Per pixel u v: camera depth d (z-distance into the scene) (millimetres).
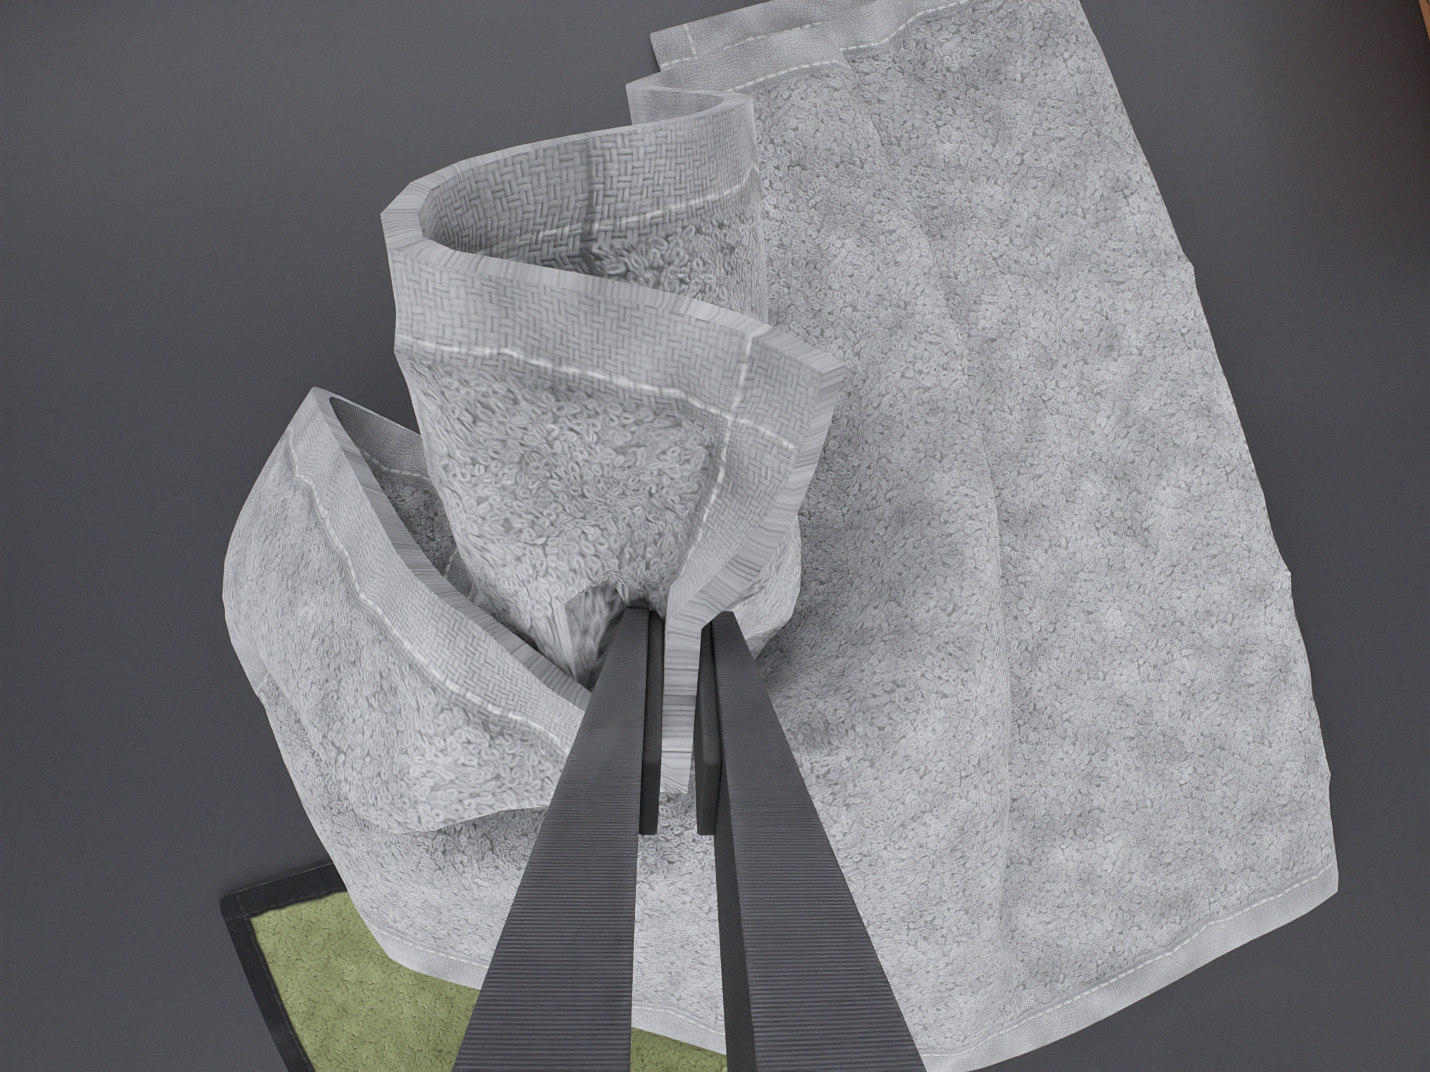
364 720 117
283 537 147
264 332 205
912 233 196
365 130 203
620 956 62
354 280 206
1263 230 223
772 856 73
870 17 202
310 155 202
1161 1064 242
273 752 213
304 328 206
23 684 206
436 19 202
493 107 205
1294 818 227
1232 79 219
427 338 86
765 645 216
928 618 183
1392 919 244
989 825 193
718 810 90
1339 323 227
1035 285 210
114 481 204
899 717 177
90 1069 216
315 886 215
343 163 203
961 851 190
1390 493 233
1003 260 210
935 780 183
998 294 211
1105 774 224
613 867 70
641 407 93
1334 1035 246
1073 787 223
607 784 80
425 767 112
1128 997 230
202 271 202
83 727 209
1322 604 234
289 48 199
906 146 206
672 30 203
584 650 112
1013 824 223
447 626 109
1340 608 234
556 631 109
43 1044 214
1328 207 224
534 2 203
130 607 207
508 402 92
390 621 116
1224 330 225
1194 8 217
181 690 210
